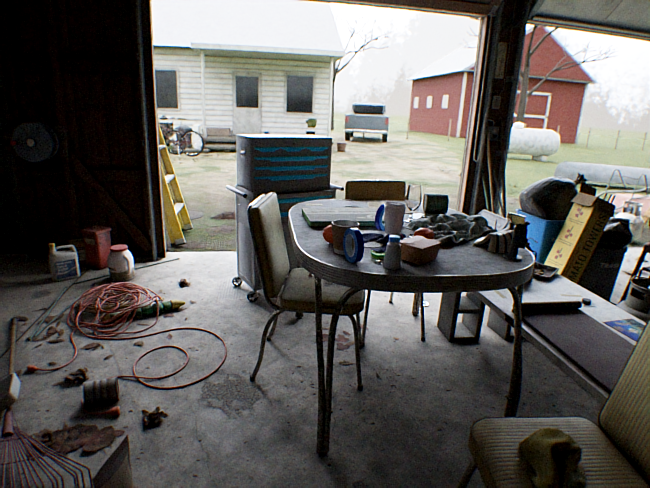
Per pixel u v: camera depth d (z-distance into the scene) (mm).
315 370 2147
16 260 3407
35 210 3394
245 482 1468
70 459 1434
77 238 3479
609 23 3558
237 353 2264
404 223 2034
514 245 1568
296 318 2680
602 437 1100
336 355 2290
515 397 1655
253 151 2638
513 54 3582
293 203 2835
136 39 3175
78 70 3133
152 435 1658
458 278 1393
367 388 2022
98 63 3142
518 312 1583
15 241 3494
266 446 1638
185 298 2883
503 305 1919
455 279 1392
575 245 2810
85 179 3365
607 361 1455
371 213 2073
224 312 2713
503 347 2432
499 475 977
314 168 2901
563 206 3015
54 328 2392
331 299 1891
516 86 3569
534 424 1146
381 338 2484
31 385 1900
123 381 1978
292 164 2809
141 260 3527
